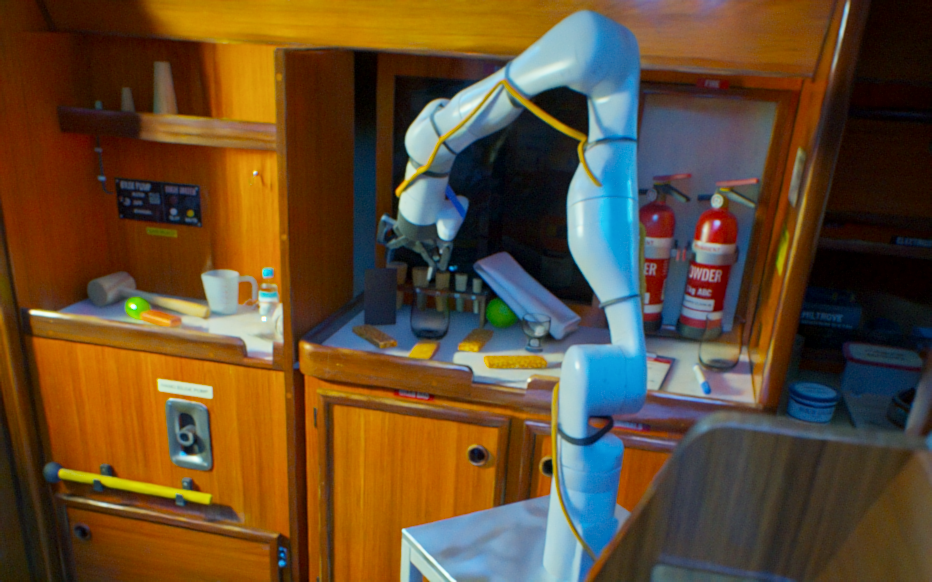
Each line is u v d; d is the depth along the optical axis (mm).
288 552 1909
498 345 1823
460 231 2059
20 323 1828
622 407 1160
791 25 1459
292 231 1612
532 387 1590
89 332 1801
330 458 1767
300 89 1553
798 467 534
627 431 1600
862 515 537
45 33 1778
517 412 1639
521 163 1953
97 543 2020
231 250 2005
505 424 1633
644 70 1725
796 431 528
